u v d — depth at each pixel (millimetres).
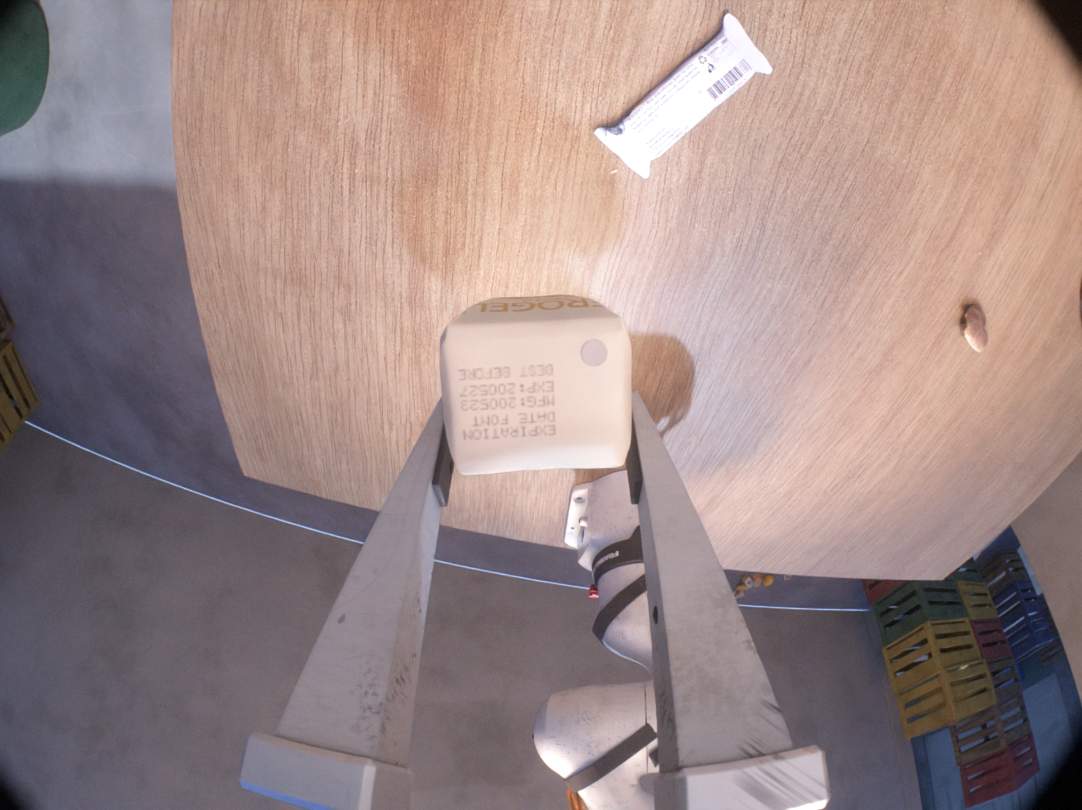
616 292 470
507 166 392
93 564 1830
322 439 656
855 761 1986
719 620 81
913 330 453
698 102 324
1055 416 507
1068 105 218
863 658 2588
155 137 1071
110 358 1721
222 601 2005
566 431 103
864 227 385
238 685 1736
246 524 2362
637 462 116
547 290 475
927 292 418
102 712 1341
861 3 244
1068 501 908
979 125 281
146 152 1101
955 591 1962
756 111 333
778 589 2626
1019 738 1246
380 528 104
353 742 67
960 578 2107
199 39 298
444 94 350
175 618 1842
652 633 94
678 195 396
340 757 63
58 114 948
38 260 1353
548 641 2357
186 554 2106
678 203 401
